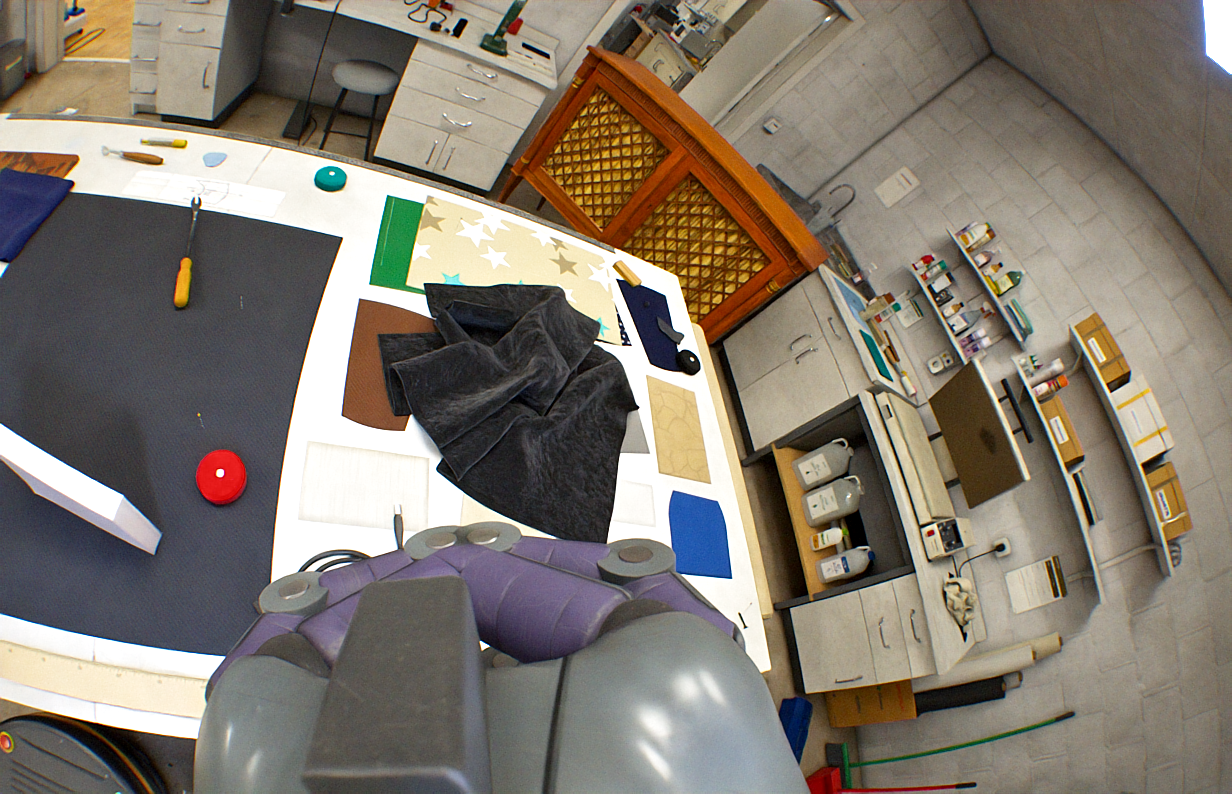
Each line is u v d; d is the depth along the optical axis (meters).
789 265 1.547
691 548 0.767
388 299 0.618
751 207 1.557
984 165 1.873
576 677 0.061
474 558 0.105
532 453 0.642
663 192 1.692
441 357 0.584
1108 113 0.998
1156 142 0.778
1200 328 0.931
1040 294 1.670
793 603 2.106
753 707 0.063
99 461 0.293
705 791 0.051
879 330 2.198
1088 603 1.334
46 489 0.204
